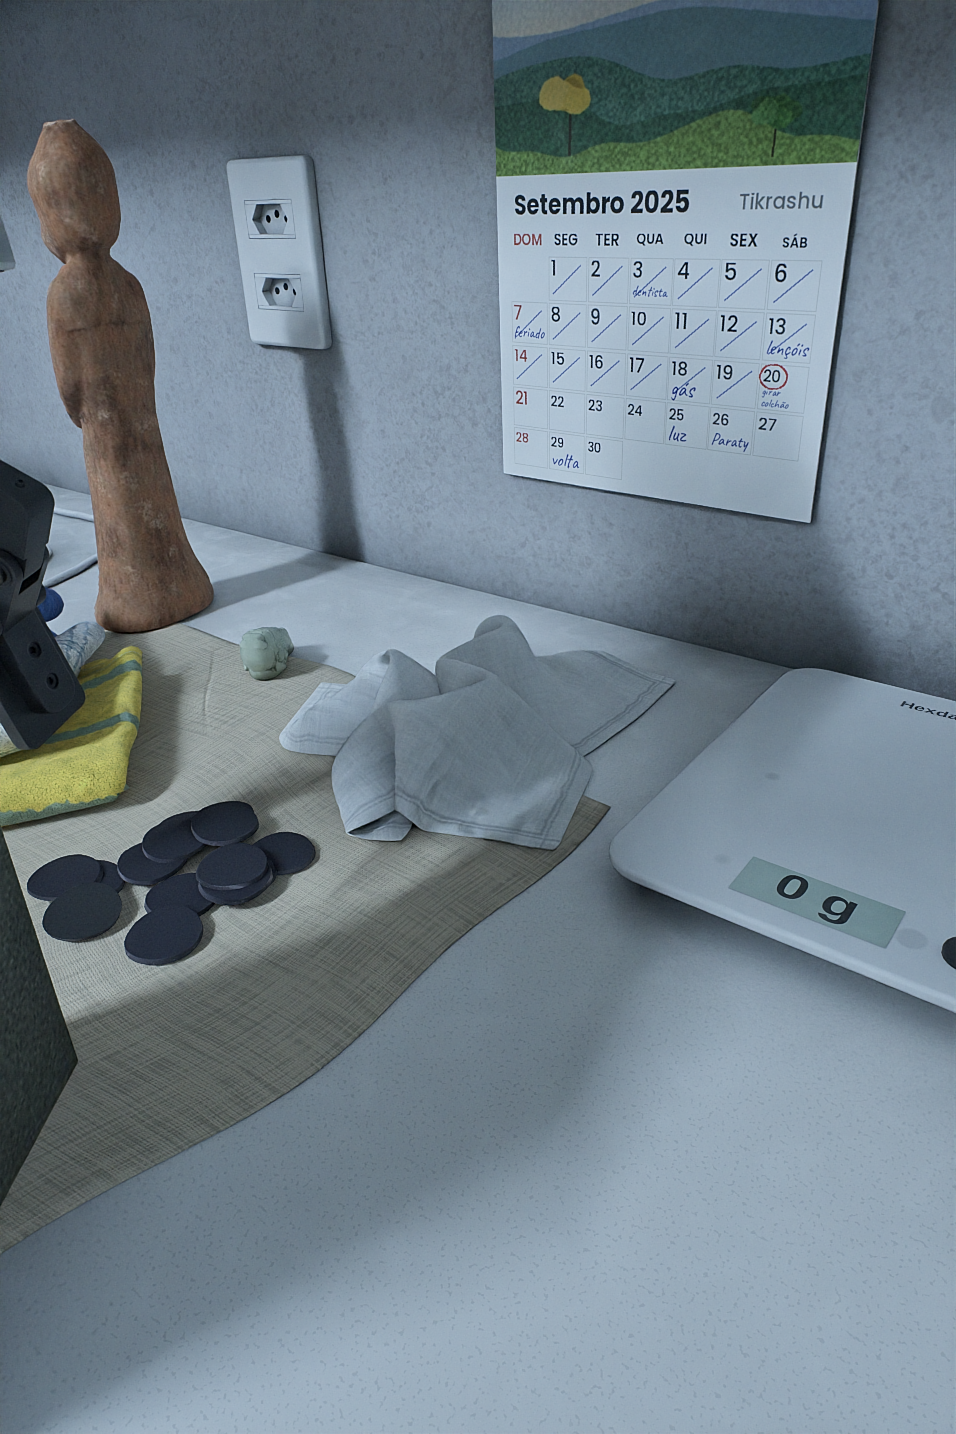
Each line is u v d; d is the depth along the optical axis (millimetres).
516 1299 259
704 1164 293
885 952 344
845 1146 297
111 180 566
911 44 429
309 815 462
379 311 666
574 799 464
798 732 481
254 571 762
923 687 543
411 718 445
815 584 557
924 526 508
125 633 660
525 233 572
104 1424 236
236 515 852
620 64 501
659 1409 235
